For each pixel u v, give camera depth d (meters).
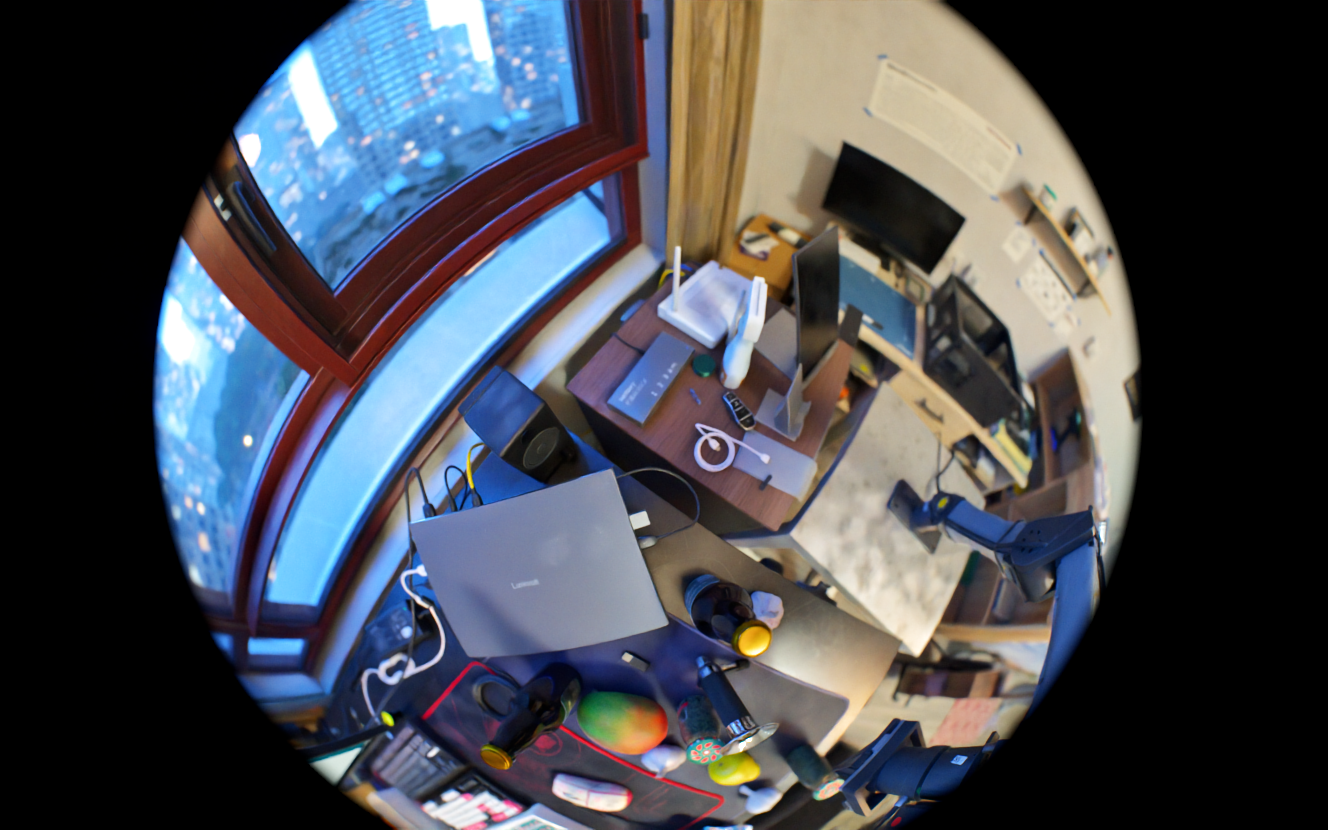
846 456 0.509
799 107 0.736
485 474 0.454
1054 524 0.081
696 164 0.537
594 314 0.741
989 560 0.679
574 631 0.317
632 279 0.791
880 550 0.423
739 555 0.394
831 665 0.297
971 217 0.559
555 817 0.138
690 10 0.201
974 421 0.634
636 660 0.322
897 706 0.576
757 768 0.197
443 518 0.327
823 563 0.428
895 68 0.332
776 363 0.570
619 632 0.321
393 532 0.507
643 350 0.572
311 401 0.274
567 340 0.709
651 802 0.182
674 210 0.604
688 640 0.340
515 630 0.310
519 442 0.332
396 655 0.286
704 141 0.480
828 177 0.927
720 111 0.447
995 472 0.711
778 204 1.201
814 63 0.523
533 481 0.449
